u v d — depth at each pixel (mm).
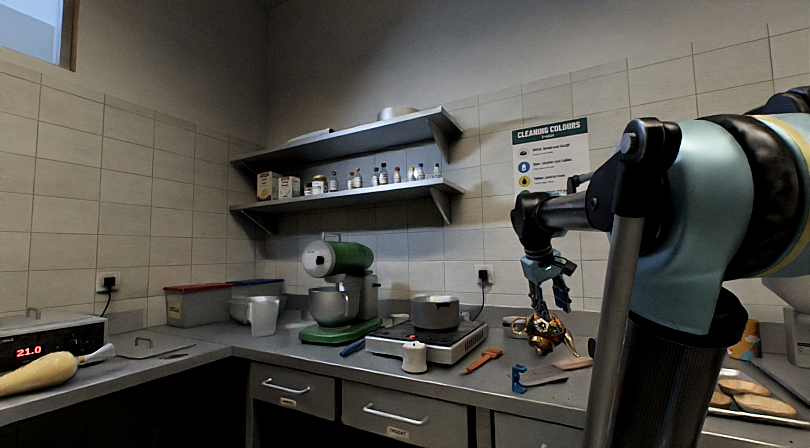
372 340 1090
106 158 1492
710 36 1176
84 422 1383
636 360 280
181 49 1804
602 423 233
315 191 1737
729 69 1146
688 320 227
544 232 645
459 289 1564
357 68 1933
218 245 1933
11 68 1251
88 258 1420
